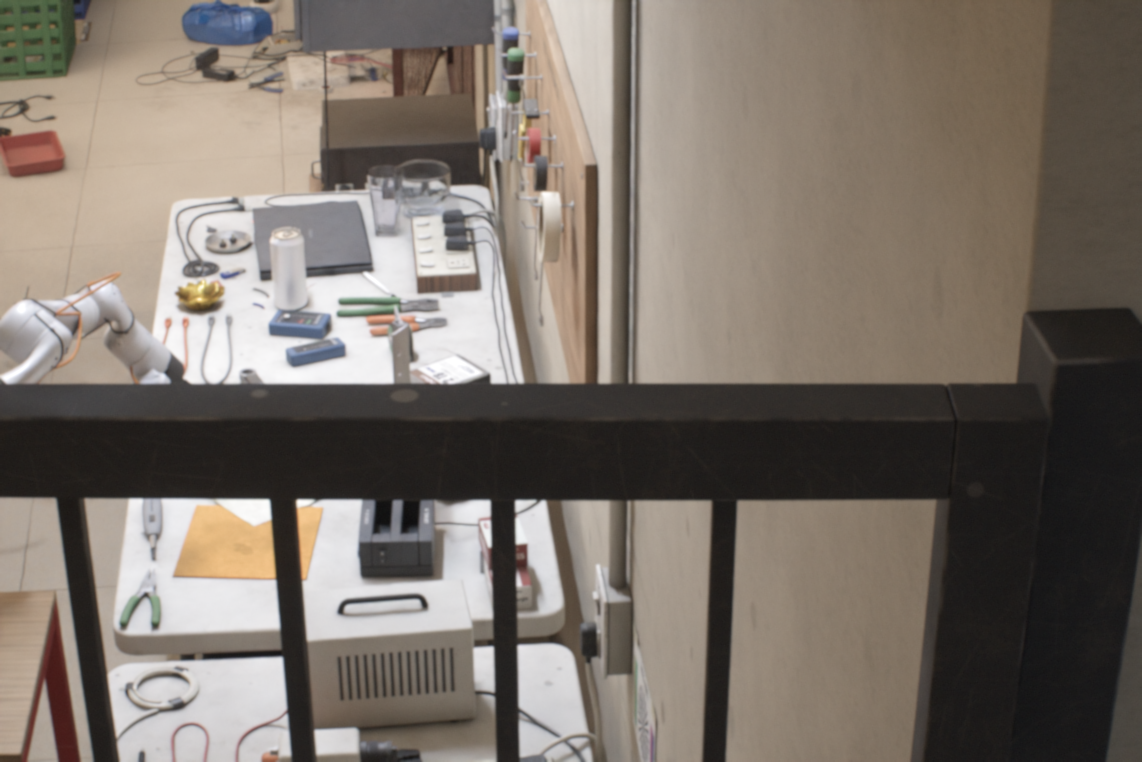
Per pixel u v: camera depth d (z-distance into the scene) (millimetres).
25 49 7844
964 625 1093
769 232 1859
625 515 2972
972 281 1237
